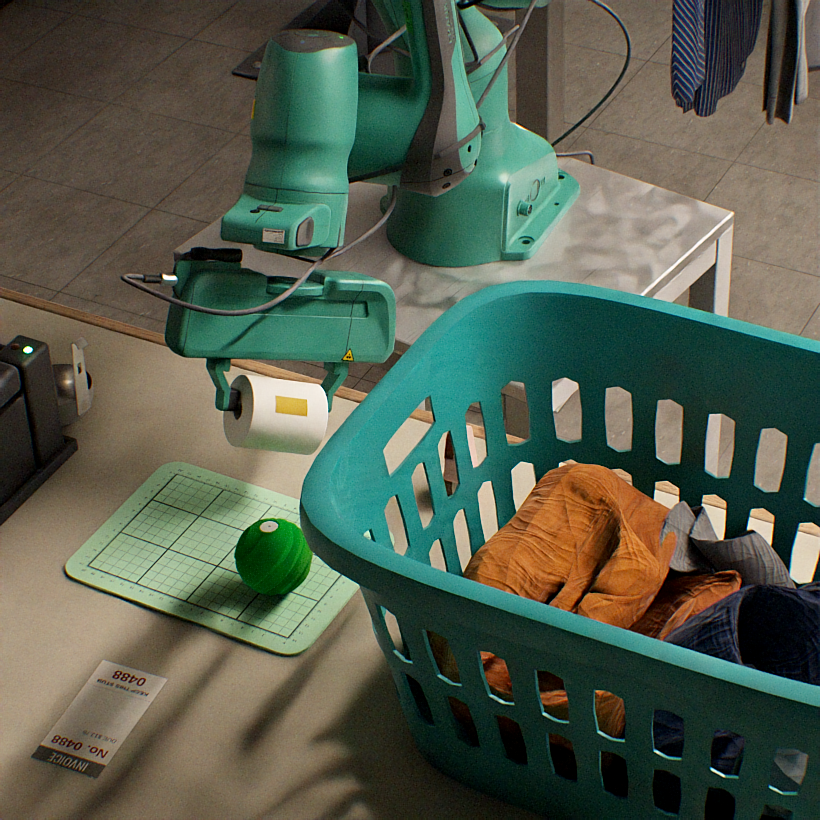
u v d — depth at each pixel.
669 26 4.614
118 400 2.072
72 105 4.425
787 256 3.895
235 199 4.109
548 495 1.689
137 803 1.659
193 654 1.791
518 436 2.100
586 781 1.572
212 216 4.064
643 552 1.635
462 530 1.905
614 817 1.590
